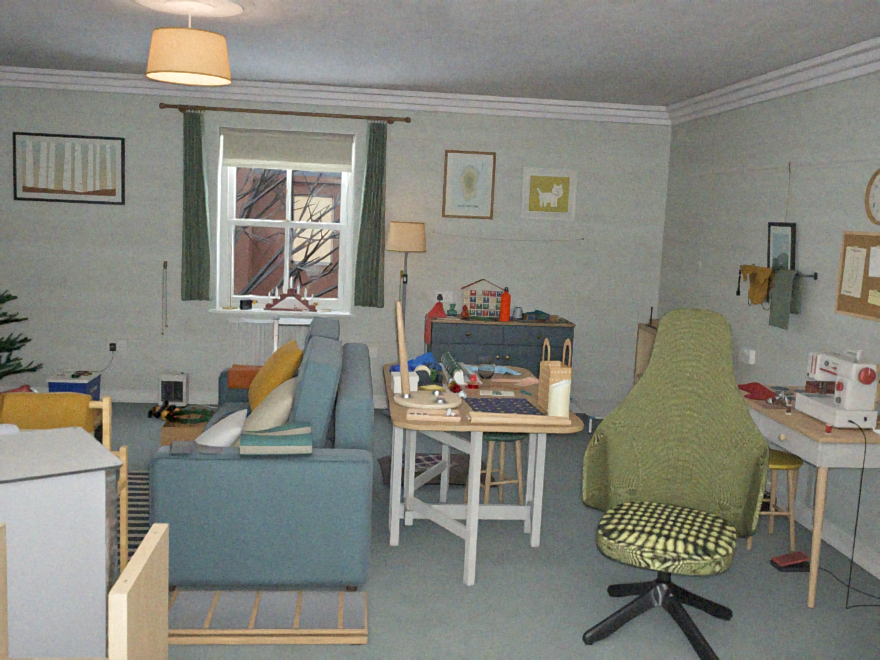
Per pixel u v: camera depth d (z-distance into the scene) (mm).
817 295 4639
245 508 3410
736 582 3872
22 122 6408
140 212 6575
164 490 3370
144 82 6399
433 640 3219
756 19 3806
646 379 3587
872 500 4094
